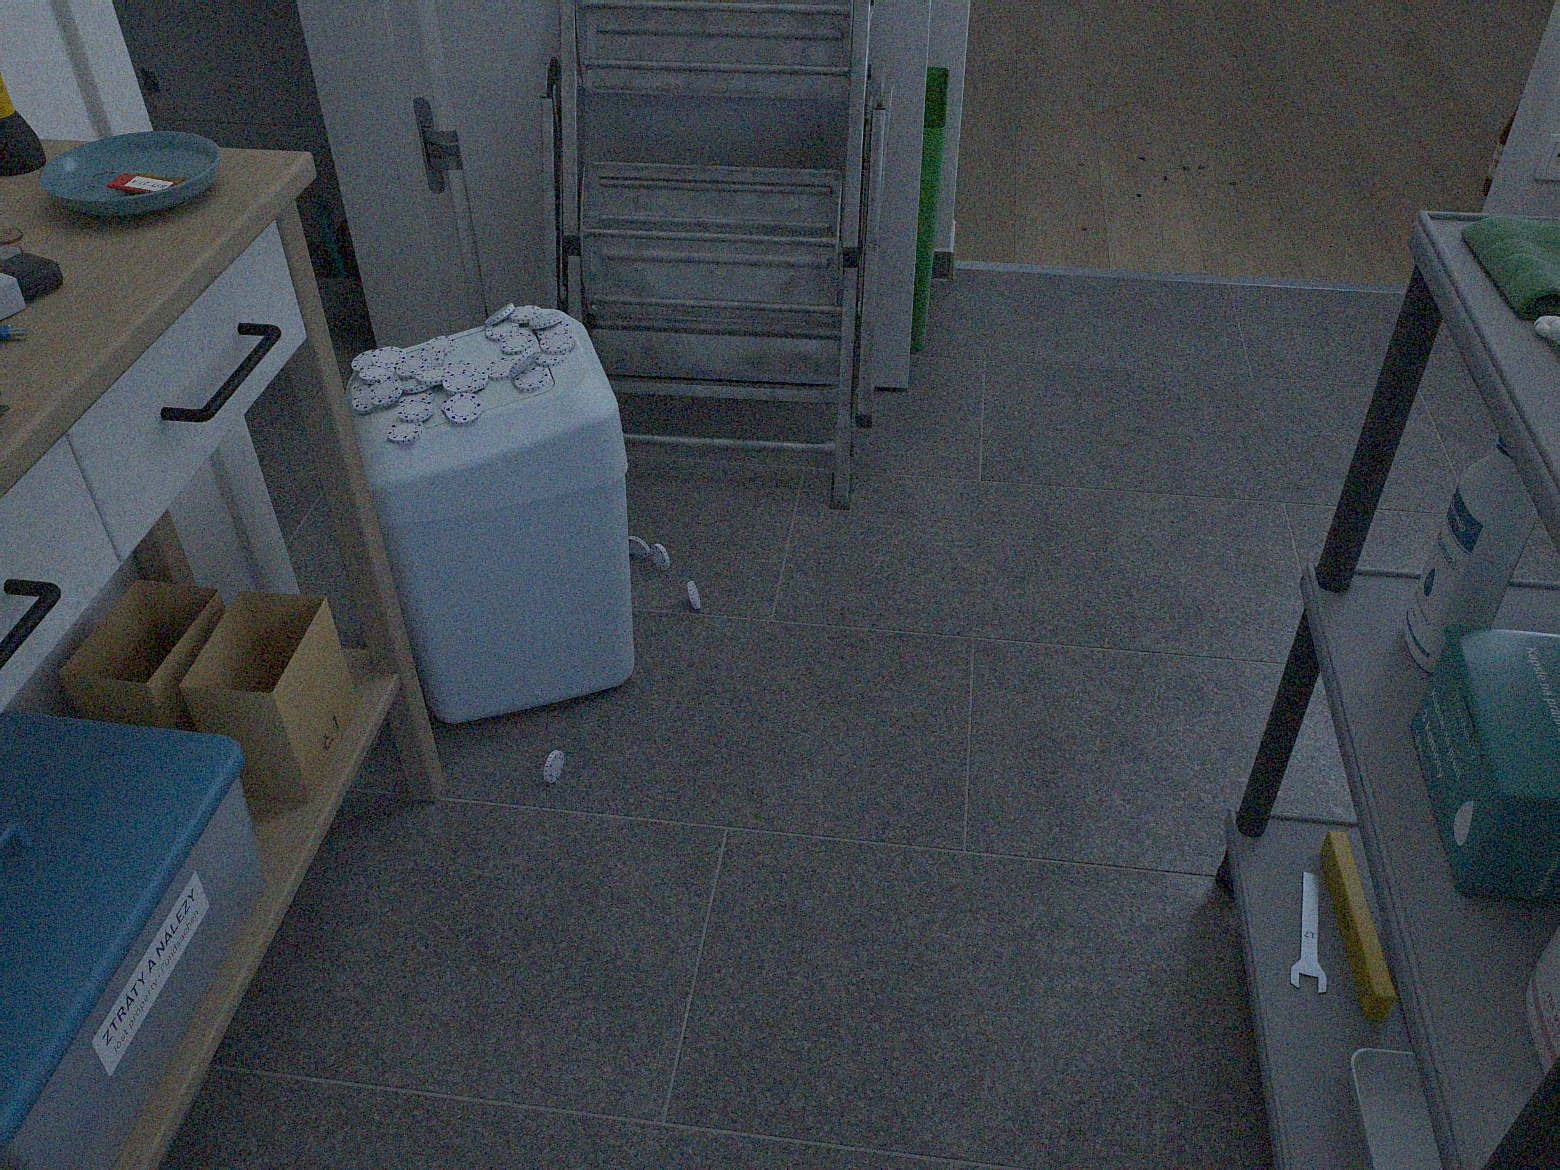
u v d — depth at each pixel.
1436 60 3.579
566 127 1.919
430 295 2.308
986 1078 1.341
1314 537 2.007
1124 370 2.378
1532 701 0.957
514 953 1.458
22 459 0.812
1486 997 0.900
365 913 1.500
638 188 1.979
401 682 1.492
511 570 1.565
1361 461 1.137
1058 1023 1.388
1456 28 3.776
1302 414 2.264
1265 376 2.359
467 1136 1.299
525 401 1.466
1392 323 2.499
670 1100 1.326
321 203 2.504
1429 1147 1.177
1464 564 1.066
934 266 2.629
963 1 2.313
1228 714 1.726
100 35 1.290
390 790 1.639
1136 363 2.396
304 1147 1.292
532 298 2.284
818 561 1.973
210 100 2.614
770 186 1.955
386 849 1.569
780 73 1.915
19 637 0.802
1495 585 1.067
